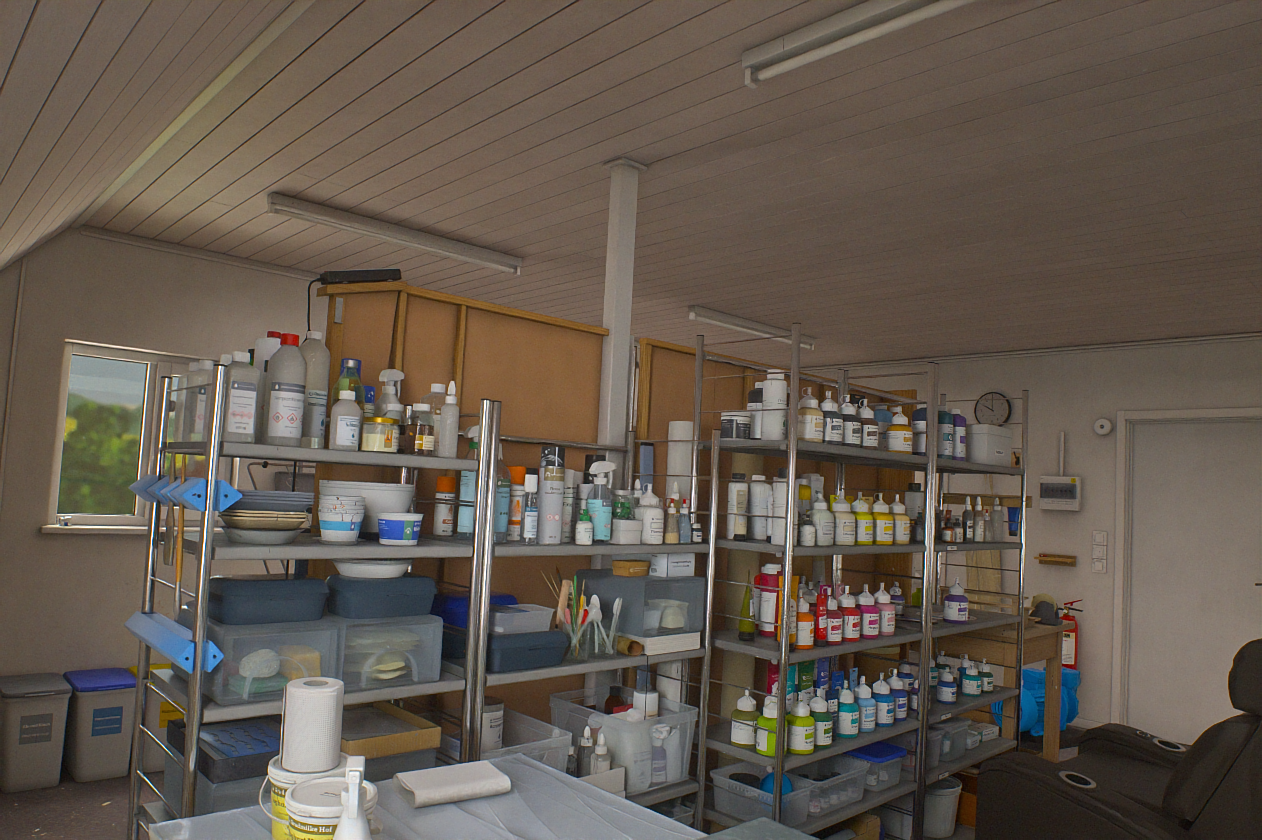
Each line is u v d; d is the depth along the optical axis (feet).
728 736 8.556
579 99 8.014
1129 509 17.634
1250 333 16.095
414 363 7.835
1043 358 19.072
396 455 6.085
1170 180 9.049
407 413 7.485
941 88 7.383
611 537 7.676
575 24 6.689
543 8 6.479
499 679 6.642
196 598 5.148
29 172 6.109
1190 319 15.413
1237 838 7.748
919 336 18.528
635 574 8.102
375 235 12.133
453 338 8.123
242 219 12.357
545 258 13.775
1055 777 8.765
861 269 13.421
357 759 3.839
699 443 8.851
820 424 8.351
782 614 7.832
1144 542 17.451
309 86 7.969
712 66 7.252
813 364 23.221
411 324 7.821
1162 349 17.288
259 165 10.127
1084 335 17.415
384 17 6.697
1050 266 12.619
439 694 7.847
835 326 17.966
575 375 9.143
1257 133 7.762
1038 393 19.089
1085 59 6.719
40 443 12.524
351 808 3.731
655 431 9.950
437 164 9.860
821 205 10.585
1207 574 16.552
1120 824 8.139
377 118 8.646
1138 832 7.990
